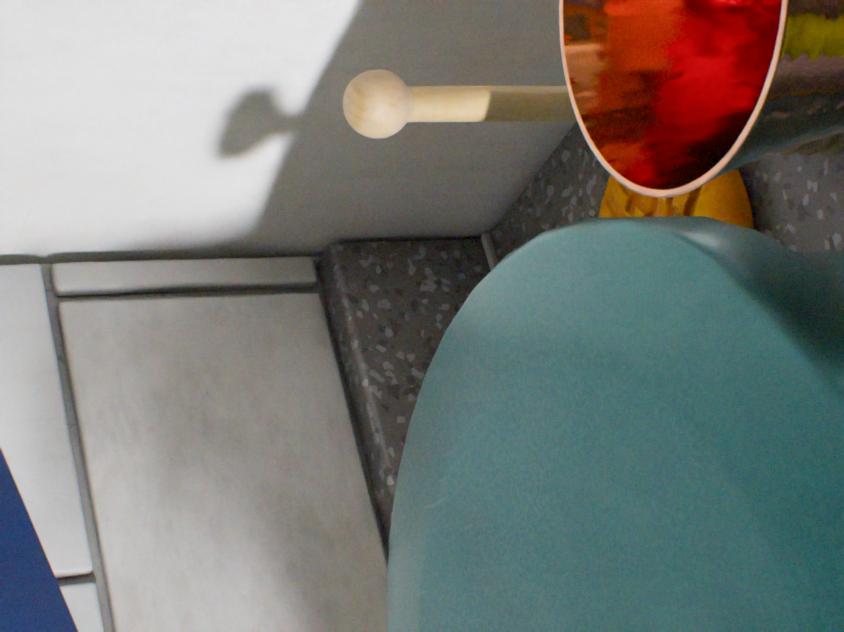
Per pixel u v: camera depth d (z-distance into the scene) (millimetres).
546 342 283
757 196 377
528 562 291
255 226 459
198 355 444
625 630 264
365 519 439
